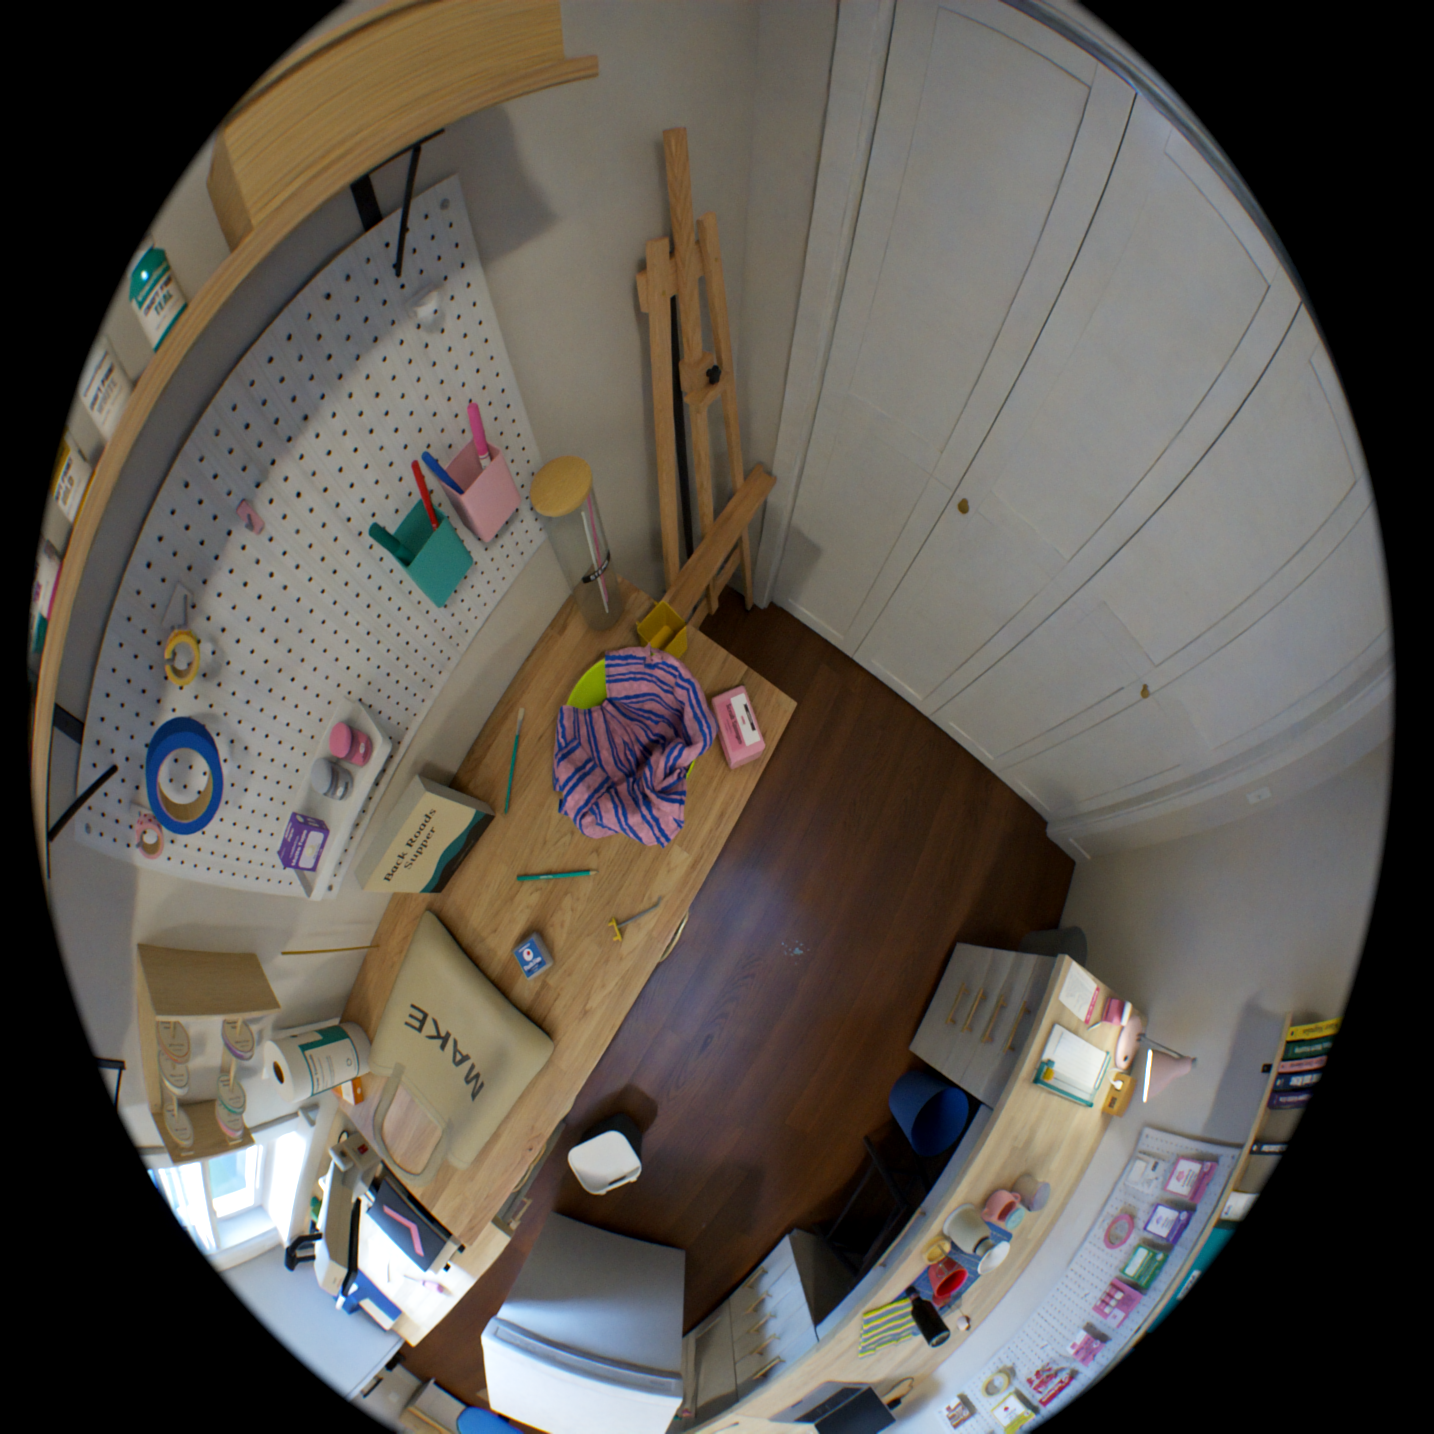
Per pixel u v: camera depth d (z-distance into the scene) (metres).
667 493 0.903
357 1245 0.281
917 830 1.695
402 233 0.198
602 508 0.890
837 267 0.689
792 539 1.568
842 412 1.031
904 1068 1.398
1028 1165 0.646
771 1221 1.182
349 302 0.220
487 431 0.493
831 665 1.898
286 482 0.256
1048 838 1.674
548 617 0.906
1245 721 0.537
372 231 0.191
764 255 0.755
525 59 0.103
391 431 0.357
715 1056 1.430
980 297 0.575
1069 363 0.531
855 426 1.039
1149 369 0.385
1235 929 0.490
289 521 0.279
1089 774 1.282
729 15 0.232
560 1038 0.676
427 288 0.289
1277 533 0.251
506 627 0.784
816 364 0.925
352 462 0.327
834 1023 1.469
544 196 0.342
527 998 0.695
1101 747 1.151
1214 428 0.311
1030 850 1.660
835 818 1.709
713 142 0.469
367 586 0.425
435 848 0.648
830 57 0.295
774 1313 0.748
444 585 0.483
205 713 0.230
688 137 0.426
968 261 0.533
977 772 1.769
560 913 0.747
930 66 0.233
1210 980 0.520
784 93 0.401
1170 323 0.280
